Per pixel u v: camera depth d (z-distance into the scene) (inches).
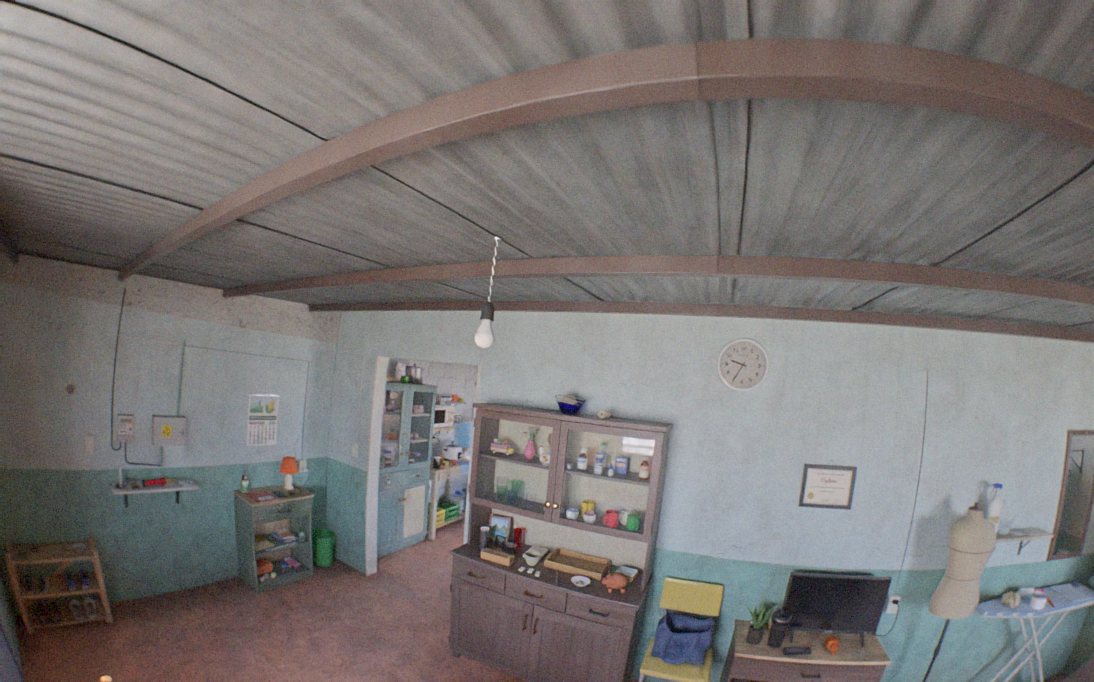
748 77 12.88
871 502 69.35
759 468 80.89
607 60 15.31
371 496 126.57
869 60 10.70
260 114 19.85
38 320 45.33
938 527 61.20
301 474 124.57
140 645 48.33
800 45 11.91
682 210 33.93
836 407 75.64
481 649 83.82
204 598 78.31
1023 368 55.59
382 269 66.07
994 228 22.65
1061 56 5.18
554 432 88.93
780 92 13.23
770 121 19.03
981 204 19.84
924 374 67.61
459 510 193.86
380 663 78.27
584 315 101.78
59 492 48.19
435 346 119.71
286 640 75.74
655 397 92.37
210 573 87.34
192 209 34.83
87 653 34.64
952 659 51.21
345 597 105.04
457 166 28.51
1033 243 21.76
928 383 66.98
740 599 77.83
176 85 14.32
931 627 56.47
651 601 85.92
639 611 76.49
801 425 78.36
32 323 43.76
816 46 11.63
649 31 14.50
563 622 76.76
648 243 45.94
